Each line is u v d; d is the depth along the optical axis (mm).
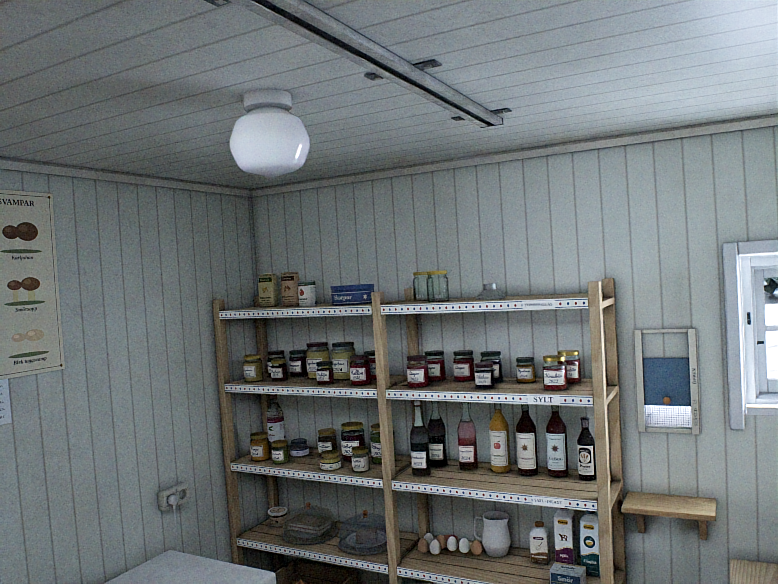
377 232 2785
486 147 2380
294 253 2995
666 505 2185
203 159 2267
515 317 2520
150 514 2471
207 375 2783
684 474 2259
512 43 1279
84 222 2271
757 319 2266
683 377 2236
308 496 3032
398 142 2194
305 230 2959
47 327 2123
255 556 3002
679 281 2236
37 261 2100
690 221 2209
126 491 2378
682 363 2235
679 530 2275
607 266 2348
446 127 2007
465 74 1469
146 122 1707
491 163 2532
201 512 2712
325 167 2600
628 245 2309
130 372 2422
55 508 2118
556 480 2323
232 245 2961
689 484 2252
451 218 2623
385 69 1389
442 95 1570
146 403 2483
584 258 2385
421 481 2413
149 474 2478
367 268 2818
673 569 2290
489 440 2596
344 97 1599
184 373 2666
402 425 2778
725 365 2180
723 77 1596
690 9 1141
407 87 1484
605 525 2082
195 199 2763
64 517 2145
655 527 2313
